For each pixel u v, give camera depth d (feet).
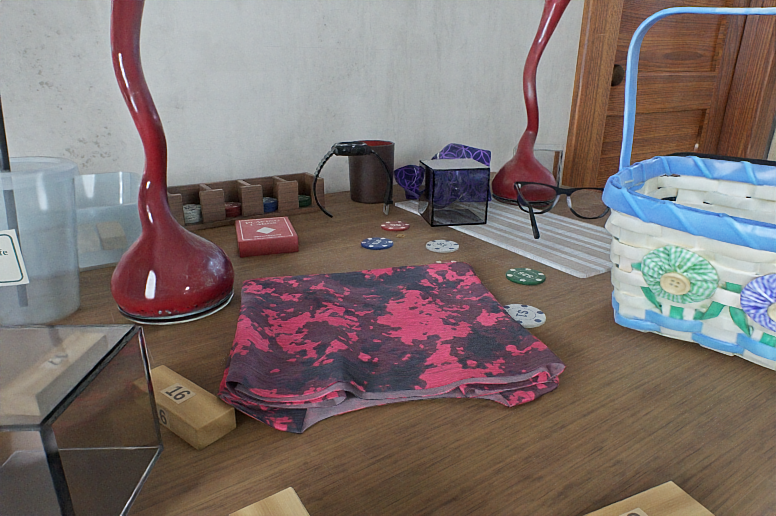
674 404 1.029
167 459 0.882
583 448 0.907
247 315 1.238
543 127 3.873
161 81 2.385
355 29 2.829
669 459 0.882
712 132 5.746
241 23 2.501
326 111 2.875
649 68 4.867
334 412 0.993
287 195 2.361
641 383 1.098
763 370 1.148
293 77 2.717
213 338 1.285
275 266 1.769
